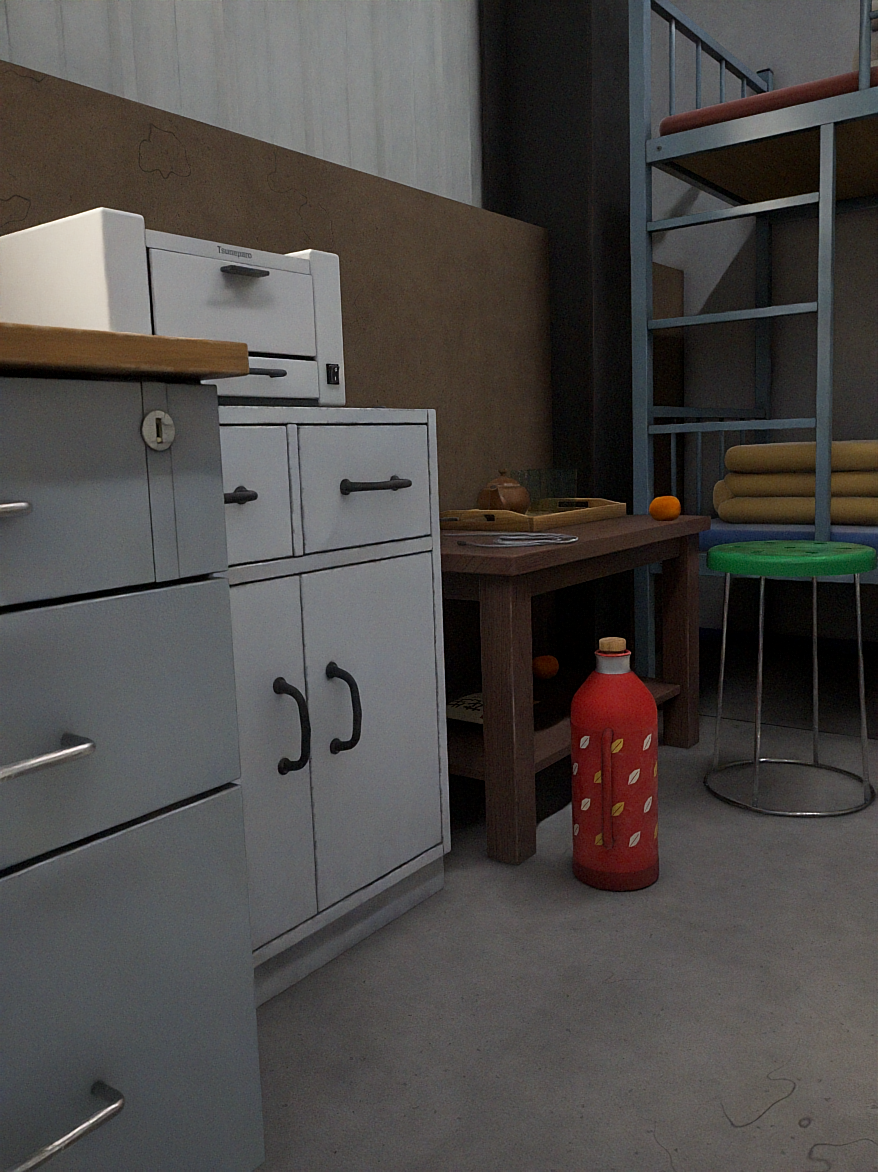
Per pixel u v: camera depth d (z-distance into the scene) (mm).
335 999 1200
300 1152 940
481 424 2255
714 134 2127
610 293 2370
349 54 2046
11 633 629
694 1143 933
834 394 2905
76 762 671
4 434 619
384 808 1346
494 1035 1115
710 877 1496
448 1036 1116
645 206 2236
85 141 1409
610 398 2402
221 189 1613
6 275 1103
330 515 1231
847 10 2759
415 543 1374
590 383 2333
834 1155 911
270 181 1698
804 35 2833
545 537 1705
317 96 1957
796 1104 982
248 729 1136
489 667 1545
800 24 2836
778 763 2005
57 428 648
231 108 1782
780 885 1461
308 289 1227
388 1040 1113
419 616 1389
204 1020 775
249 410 1114
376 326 1942
